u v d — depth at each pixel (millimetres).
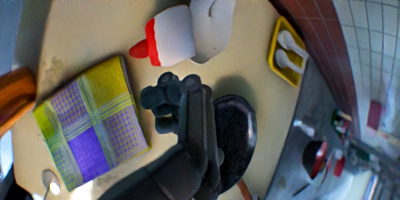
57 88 226
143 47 234
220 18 356
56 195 247
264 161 549
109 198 64
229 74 403
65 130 239
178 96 117
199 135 91
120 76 267
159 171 74
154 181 71
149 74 315
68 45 225
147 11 287
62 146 238
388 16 159
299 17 458
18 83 134
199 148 84
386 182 4576
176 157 77
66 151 244
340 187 6800
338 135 974
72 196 270
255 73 443
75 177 258
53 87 221
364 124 877
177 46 231
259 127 496
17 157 178
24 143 190
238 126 443
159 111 160
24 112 157
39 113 196
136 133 305
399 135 457
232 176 457
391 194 2673
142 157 341
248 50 416
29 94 169
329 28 392
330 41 444
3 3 312
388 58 241
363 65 386
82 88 244
